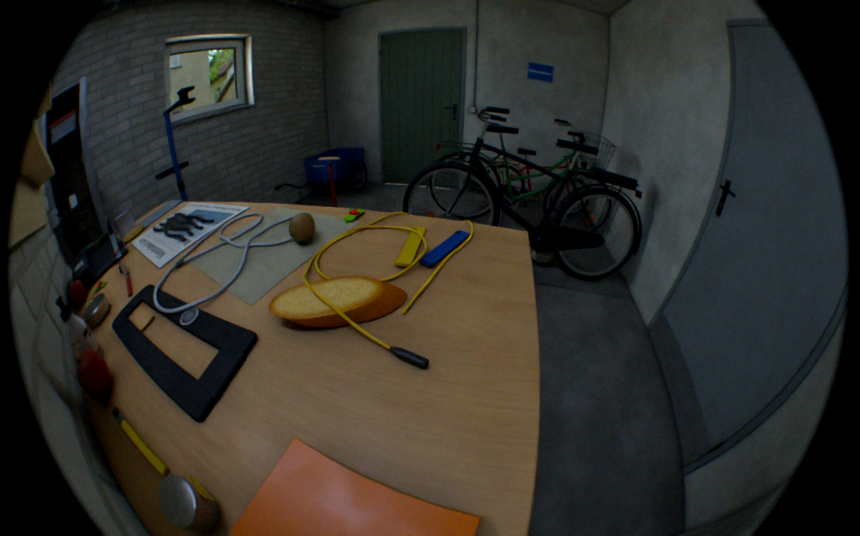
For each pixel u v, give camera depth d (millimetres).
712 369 621
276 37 1729
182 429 130
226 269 328
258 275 322
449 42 2220
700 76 597
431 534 90
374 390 200
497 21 1943
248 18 1271
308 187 3142
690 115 817
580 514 553
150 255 362
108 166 664
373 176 3469
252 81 1741
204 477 104
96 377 93
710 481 313
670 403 852
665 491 483
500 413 183
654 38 892
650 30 892
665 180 1213
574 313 1475
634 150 1624
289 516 87
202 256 362
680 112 911
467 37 2147
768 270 363
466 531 91
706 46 418
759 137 312
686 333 892
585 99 2188
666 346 1046
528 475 138
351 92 2826
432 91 2623
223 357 200
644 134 1427
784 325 232
